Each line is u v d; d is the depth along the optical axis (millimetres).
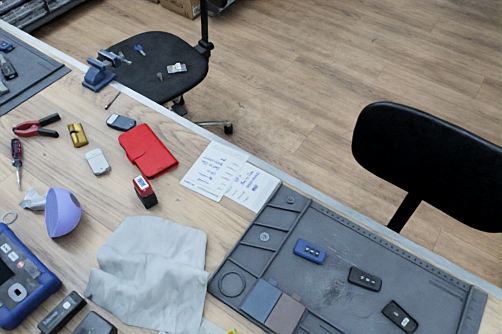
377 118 902
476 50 2541
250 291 725
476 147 811
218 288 734
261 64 2404
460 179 881
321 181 1885
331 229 815
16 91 1040
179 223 818
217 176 890
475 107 2220
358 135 962
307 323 700
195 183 877
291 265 765
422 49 2534
